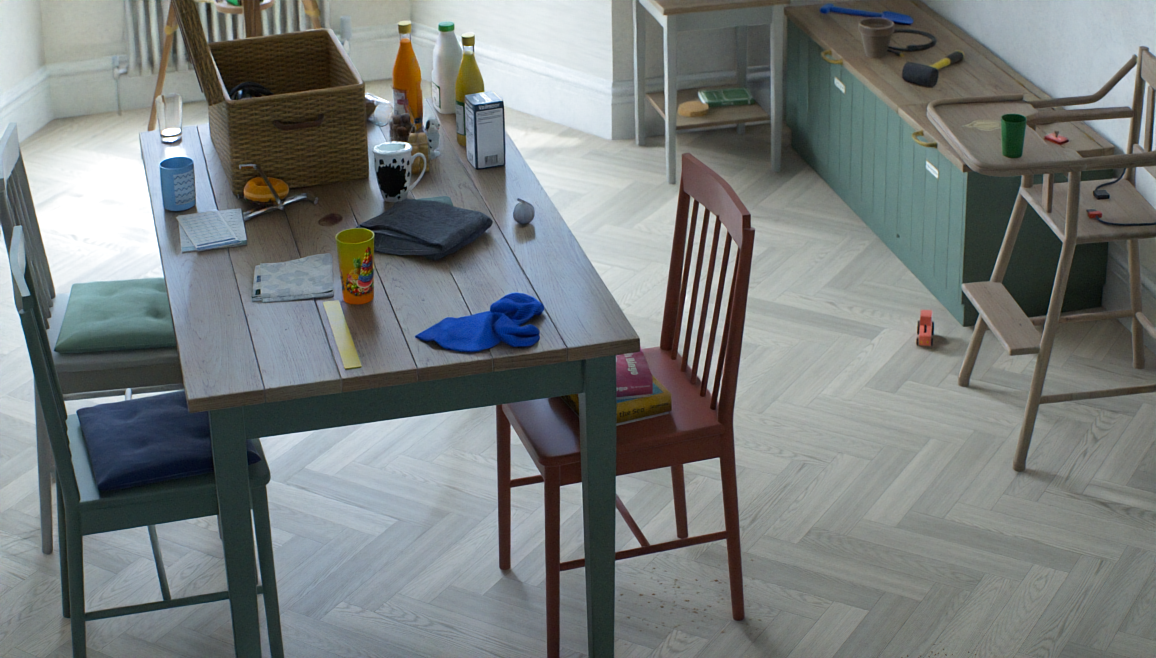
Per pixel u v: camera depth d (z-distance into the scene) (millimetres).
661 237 6746
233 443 4158
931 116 5410
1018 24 6614
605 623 4520
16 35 7632
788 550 5057
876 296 6315
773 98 7124
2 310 6386
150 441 4502
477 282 4522
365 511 5272
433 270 4583
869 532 5117
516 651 4709
